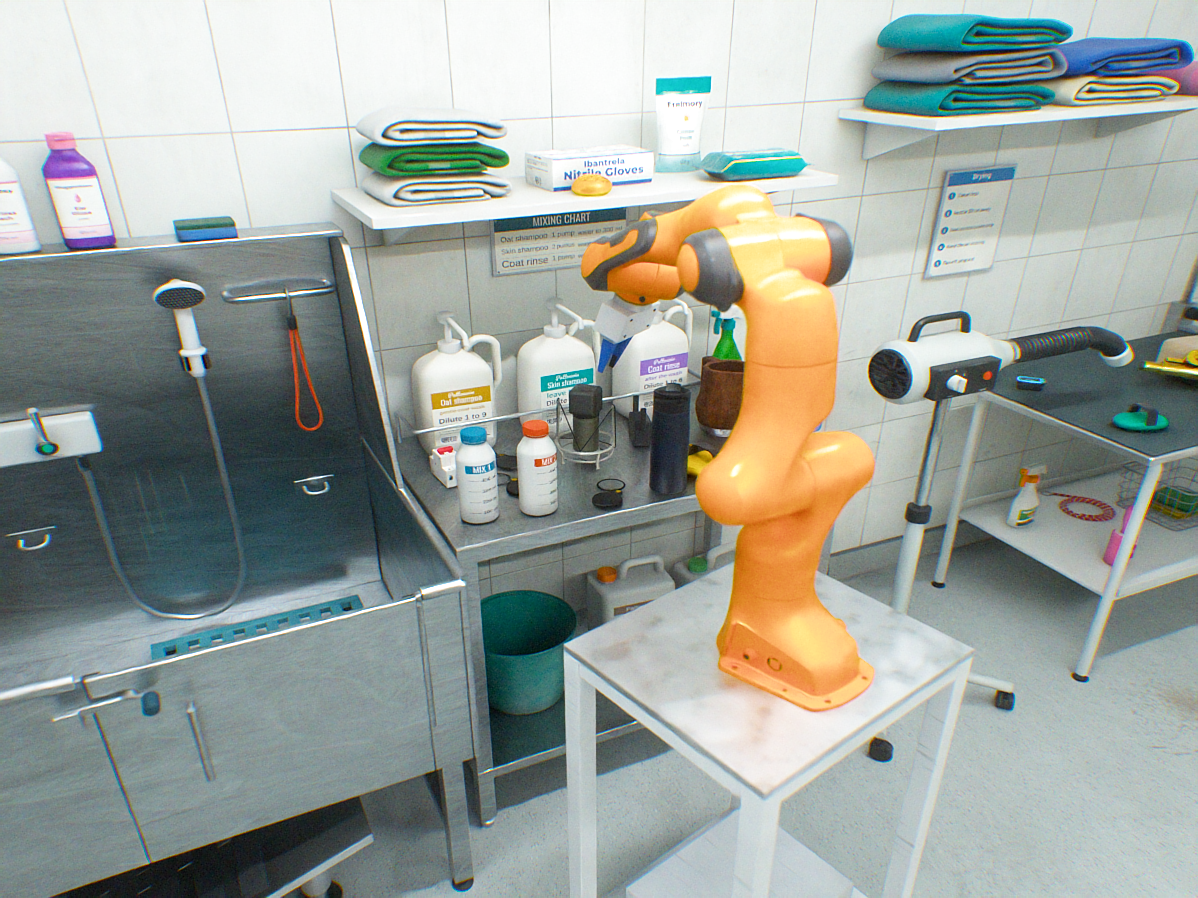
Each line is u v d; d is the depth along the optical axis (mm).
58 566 1887
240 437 1913
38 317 1657
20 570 1859
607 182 1701
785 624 1292
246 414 1895
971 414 2869
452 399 1927
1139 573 2504
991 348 1975
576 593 2546
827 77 2103
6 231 1528
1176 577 2482
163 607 2026
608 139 1957
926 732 1482
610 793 2179
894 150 2275
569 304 2104
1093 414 2313
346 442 2016
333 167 1758
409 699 1562
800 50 2044
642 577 2300
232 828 1556
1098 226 2697
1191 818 2124
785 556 1251
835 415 2631
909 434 2798
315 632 1418
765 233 1145
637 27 1871
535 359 1982
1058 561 2557
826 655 1280
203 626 2069
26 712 1301
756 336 1132
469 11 1728
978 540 3195
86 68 1532
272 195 1737
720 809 2137
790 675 1297
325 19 1638
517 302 2047
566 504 1794
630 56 1893
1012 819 2115
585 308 2126
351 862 2014
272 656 1406
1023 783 2211
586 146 1944
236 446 1919
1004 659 2622
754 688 1313
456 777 1780
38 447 1698
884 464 2817
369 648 1475
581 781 1525
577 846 1616
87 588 1935
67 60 1517
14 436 1701
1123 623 2774
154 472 1875
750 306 1142
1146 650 2660
